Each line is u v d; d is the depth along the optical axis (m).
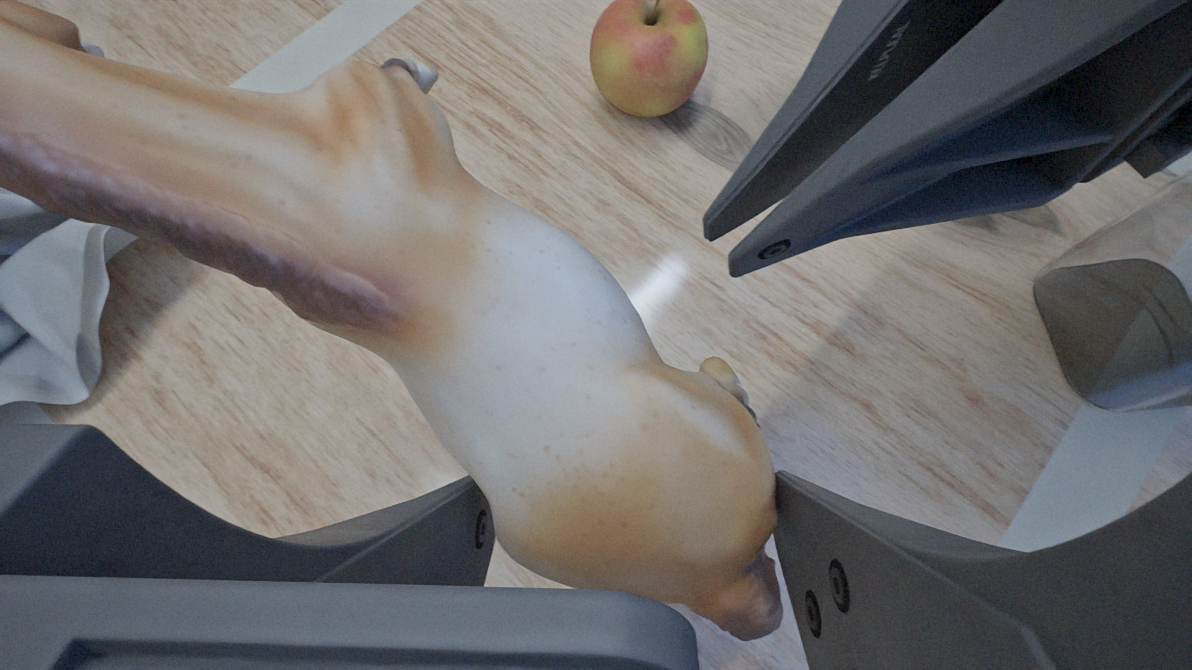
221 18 0.375
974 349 0.294
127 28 0.373
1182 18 0.103
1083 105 0.128
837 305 0.303
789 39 0.363
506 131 0.342
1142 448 0.276
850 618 0.099
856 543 0.095
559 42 0.365
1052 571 0.054
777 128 0.136
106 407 0.289
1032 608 0.057
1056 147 0.128
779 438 0.280
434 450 0.280
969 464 0.275
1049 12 0.098
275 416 0.286
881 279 0.307
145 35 0.371
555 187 0.329
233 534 0.057
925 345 0.295
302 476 0.276
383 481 0.275
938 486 0.271
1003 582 0.061
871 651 0.091
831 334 0.297
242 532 0.058
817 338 0.297
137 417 0.287
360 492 0.274
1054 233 0.315
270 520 0.270
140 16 0.376
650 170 0.332
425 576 0.102
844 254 0.312
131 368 0.296
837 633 0.105
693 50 0.300
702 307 0.303
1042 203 0.146
